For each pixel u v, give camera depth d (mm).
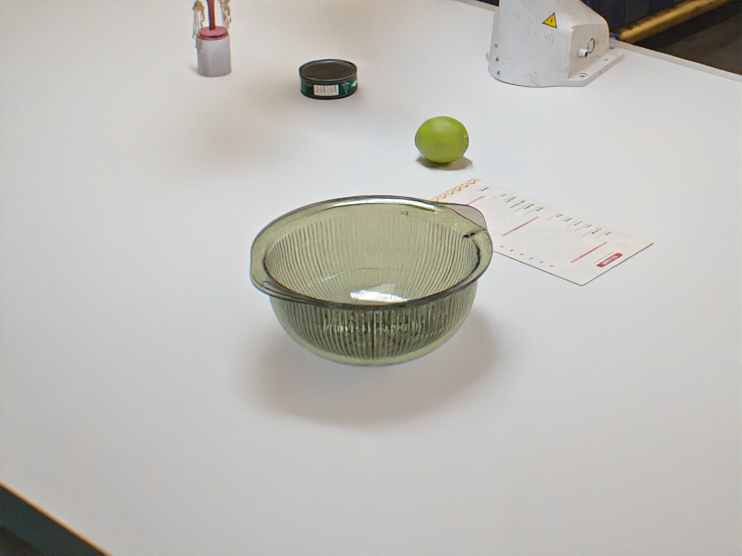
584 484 1477
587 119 2274
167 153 2146
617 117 2282
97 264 1856
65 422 1558
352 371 1651
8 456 1505
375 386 1625
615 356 1685
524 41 2372
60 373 1639
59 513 1426
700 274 1854
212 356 1674
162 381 1628
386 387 1624
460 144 2100
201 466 1495
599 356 1685
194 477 1479
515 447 1530
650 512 1440
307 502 1446
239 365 1658
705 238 1938
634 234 1945
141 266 1853
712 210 2010
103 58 2469
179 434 1542
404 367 1659
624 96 2356
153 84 2373
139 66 2440
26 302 1772
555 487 1472
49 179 2066
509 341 1710
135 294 1792
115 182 2060
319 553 1380
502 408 1591
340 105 2309
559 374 1651
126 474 1481
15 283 1811
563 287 1821
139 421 1561
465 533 1408
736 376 1652
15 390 1609
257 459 1506
